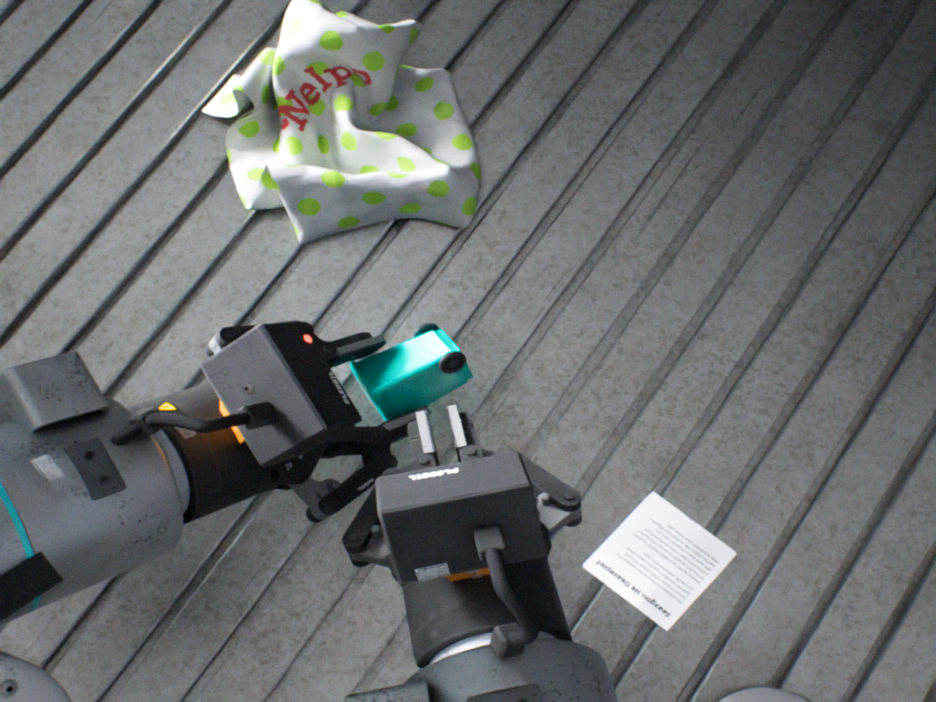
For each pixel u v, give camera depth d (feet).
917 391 2.429
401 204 2.429
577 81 2.665
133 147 2.574
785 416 2.450
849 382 2.433
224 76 2.631
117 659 2.255
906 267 2.509
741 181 2.565
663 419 2.406
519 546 1.379
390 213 2.460
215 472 1.576
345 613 2.285
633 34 2.670
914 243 2.526
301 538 2.330
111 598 2.289
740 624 2.288
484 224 2.529
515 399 2.415
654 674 2.257
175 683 2.243
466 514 1.343
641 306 2.477
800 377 2.435
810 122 2.609
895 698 2.249
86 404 1.463
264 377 1.484
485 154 2.578
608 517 2.345
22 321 2.494
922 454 2.394
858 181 2.569
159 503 1.469
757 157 2.582
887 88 2.636
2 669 1.308
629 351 2.448
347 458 2.375
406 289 2.483
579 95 2.623
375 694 1.317
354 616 2.284
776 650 2.273
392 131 2.561
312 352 1.536
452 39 2.661
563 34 2.668
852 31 2.678
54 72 2.626
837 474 2.376
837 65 2.652
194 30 2.664
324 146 2.525
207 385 1.690
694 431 2.439
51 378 1.454
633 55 2.654
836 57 2.658
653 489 2.367
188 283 2.482
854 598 2.303
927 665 2.267
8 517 1.322
